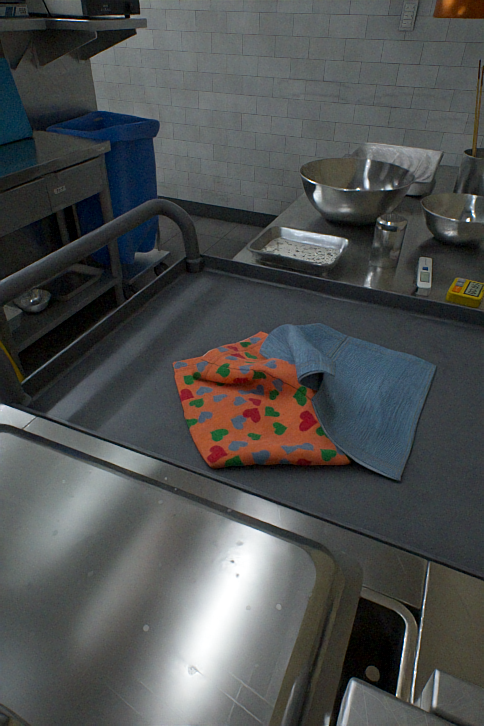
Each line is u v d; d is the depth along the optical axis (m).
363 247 1.174
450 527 0.546
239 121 3.078
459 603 0.351
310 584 0.324
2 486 0.385
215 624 0.303
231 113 3.071
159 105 3.235
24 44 1.845
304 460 0.601
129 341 0.831
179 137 3.299
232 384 0.730
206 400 0.693
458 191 1.342
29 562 0.334
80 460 0.408
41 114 2.114
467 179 1.307
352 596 0.349
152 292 0.940
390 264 1.079
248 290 0.983
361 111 2.771
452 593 0.356
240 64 2.896
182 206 3.581
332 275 1.053
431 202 1.244
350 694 0.269
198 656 0.288
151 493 0.381
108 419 0.676
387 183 1.353
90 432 0.609
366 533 0.499
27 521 0.360
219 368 0.724
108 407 0.696
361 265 1.094
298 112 2.909
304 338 0.706
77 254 0.788
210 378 0.726
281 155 3.086
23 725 0.235
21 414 0.500
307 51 2.720
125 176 2.228
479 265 1.101
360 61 2.645
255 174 3.223
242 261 1.103
